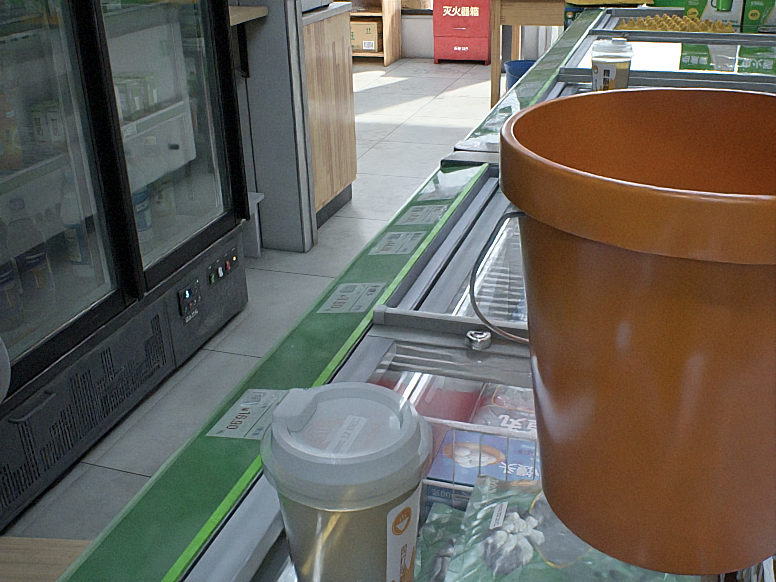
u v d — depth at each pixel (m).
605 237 0.437
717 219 0.404
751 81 1.943
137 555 0.588
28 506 1.917
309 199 3.228
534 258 0.515
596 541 0.564
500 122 1.667
